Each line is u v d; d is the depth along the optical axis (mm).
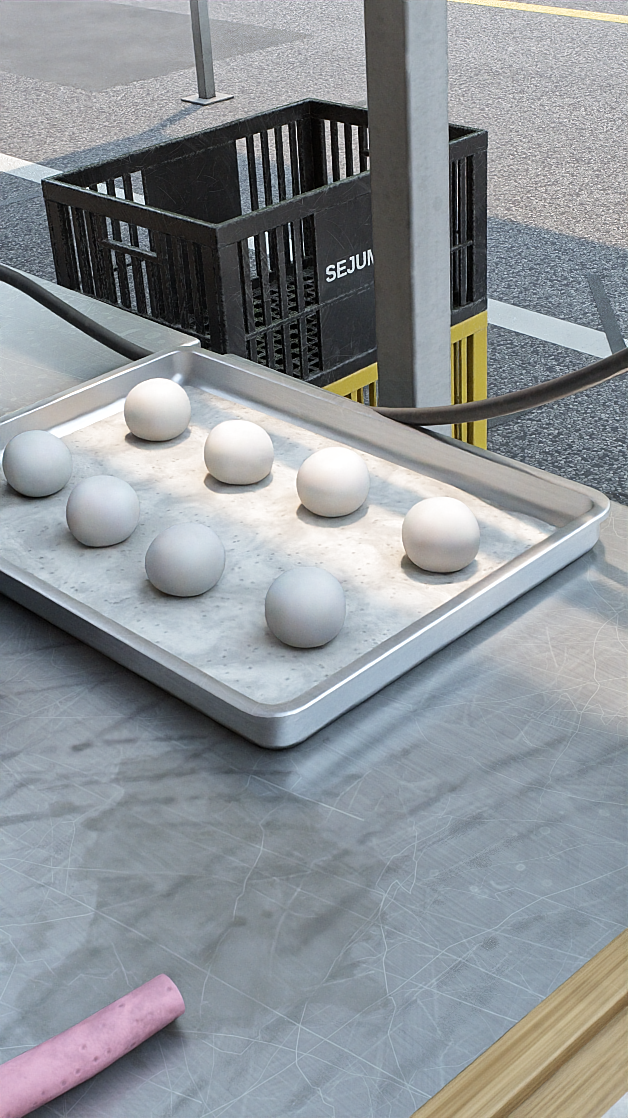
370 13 948
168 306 1909
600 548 631
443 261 1032
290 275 2373
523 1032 370
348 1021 418
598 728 525
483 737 525
